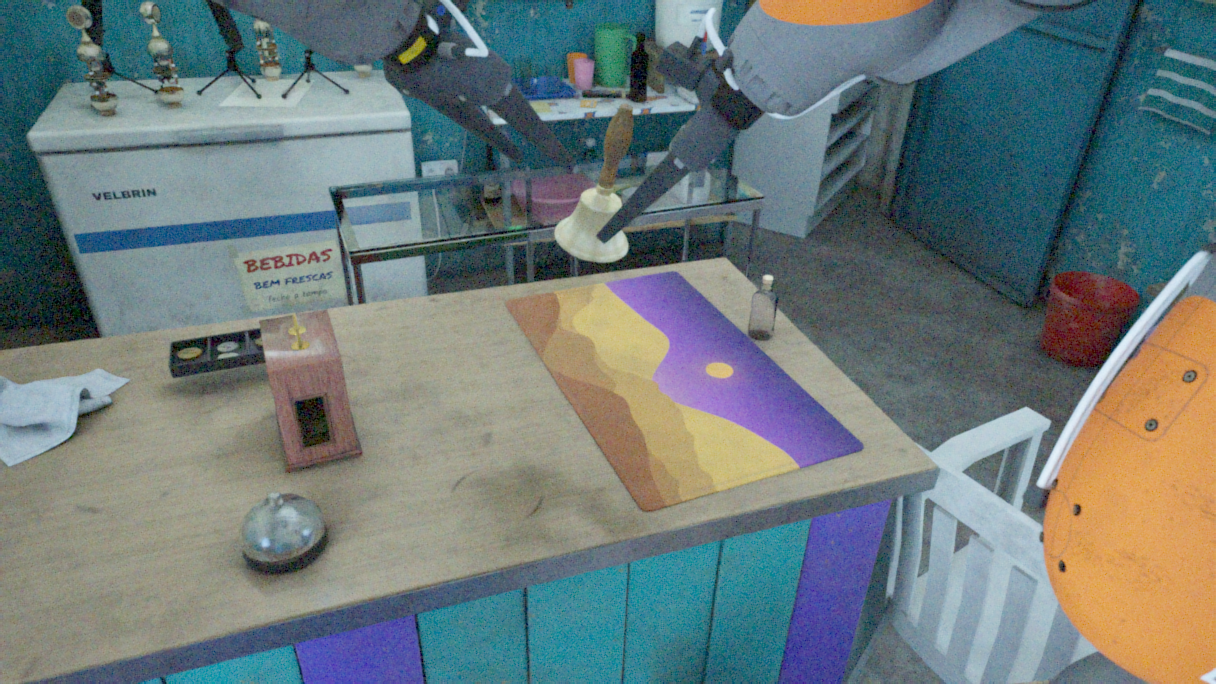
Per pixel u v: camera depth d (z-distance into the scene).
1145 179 2.877
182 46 2.649
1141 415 0.439
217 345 1.165
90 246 2.325
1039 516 2.292
